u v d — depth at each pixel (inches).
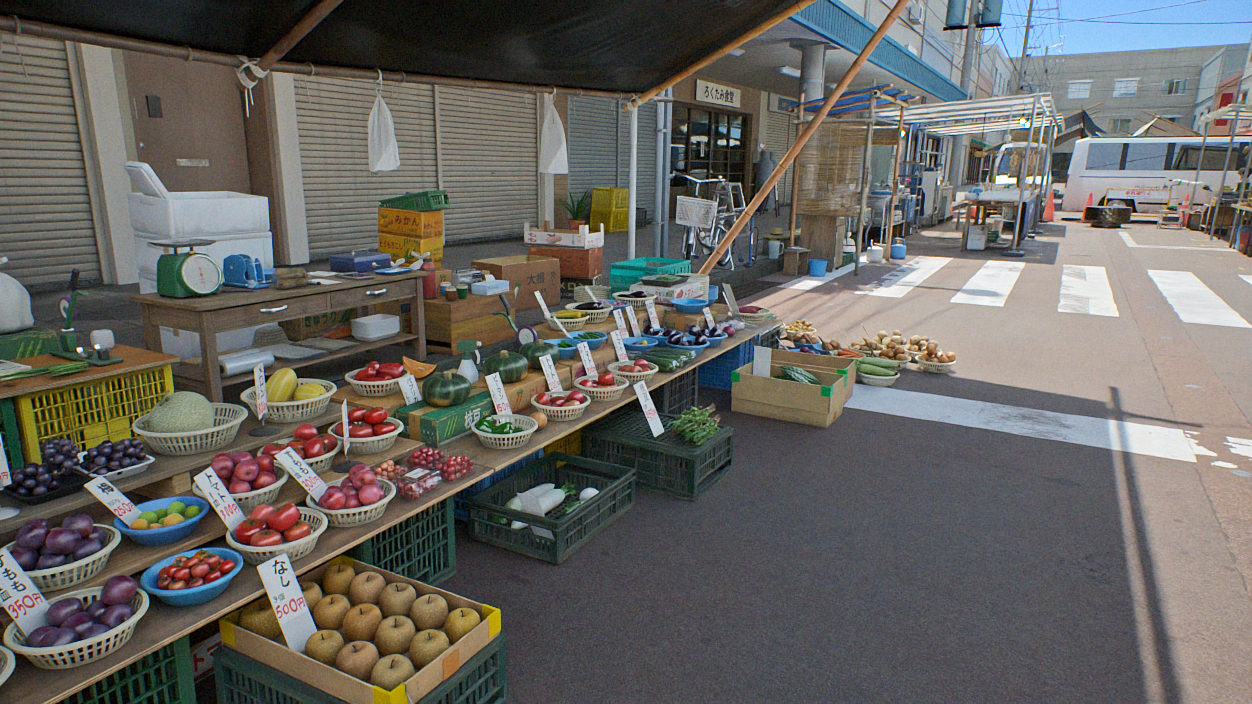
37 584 60.55
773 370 163.90
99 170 222.87
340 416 95.35
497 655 69.37
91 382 112.35
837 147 351.51
